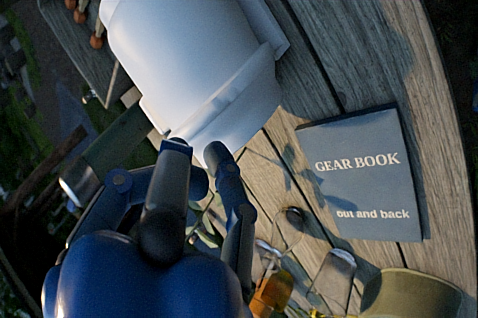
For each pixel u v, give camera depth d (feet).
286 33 0.971
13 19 11.769
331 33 0.861
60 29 1.653
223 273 0.283
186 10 0.678
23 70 17.920
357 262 1.546
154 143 2.360
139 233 0.280
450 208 0.907
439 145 0.812
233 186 0.567
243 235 0.481
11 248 9.782
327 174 1.214
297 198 1.545
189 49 0.698
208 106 0.723
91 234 0.259
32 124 38.017
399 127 0.846
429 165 0.883
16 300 47.323
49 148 37.944
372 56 0.813
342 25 0.818
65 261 0.251
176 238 0.283
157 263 0.280
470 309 1.094
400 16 0.677
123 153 1.833
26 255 14.860
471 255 0.933
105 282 0.232
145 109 1.115
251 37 0.810
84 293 0.220
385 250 1.320
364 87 0.899
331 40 0.876
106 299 0.225
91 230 0.380
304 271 2.071
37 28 9.880
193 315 0.249
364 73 0.868
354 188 1.155
